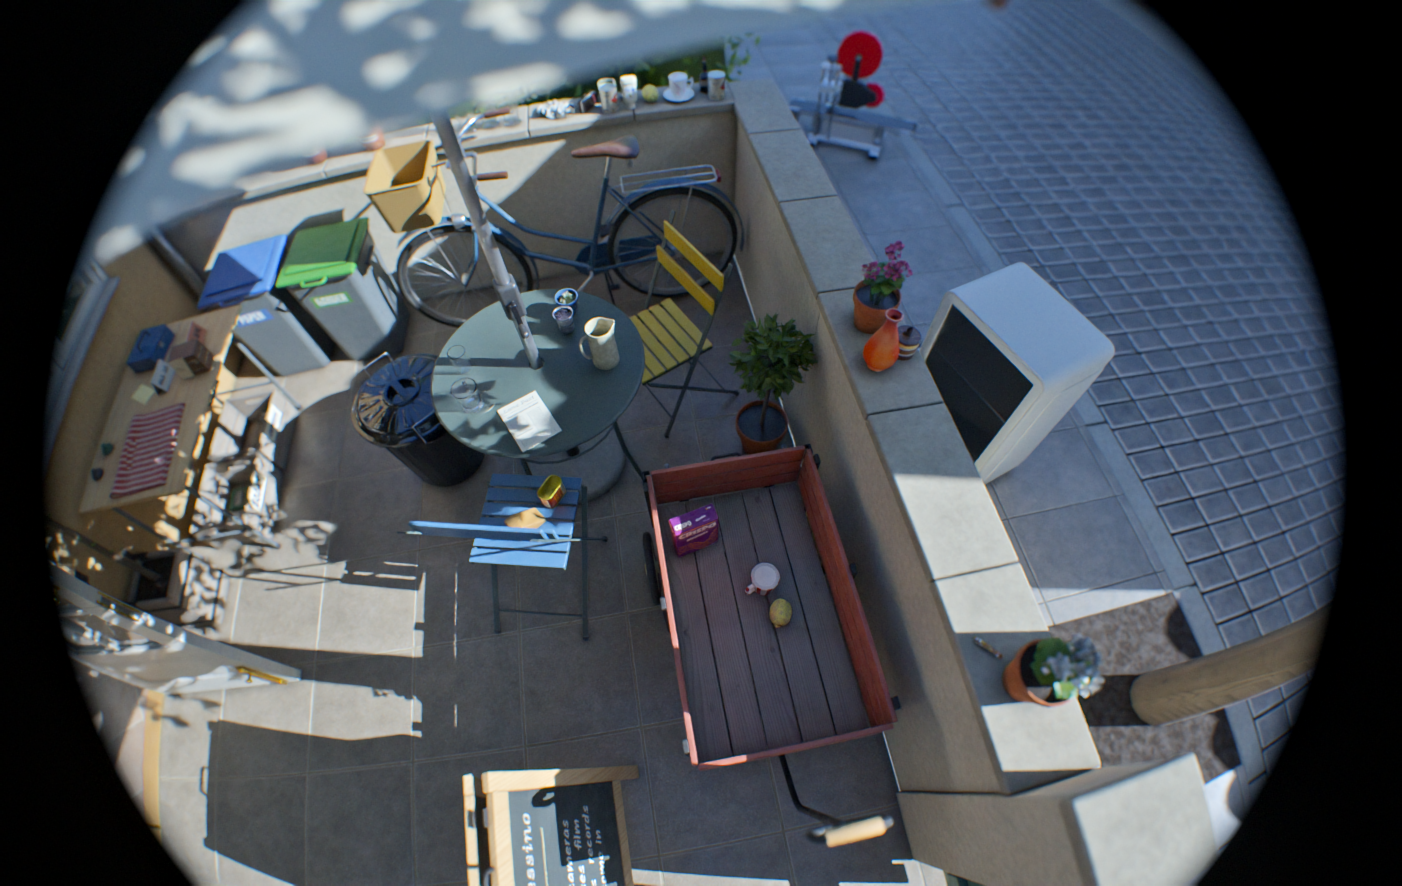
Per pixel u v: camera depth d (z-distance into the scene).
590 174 2.822
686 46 0.449
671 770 2.033
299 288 2.545
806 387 2.350
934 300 3.167
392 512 2.593
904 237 3.444
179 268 2.561
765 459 2.008
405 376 2.302
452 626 2.320
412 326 3.186
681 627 1.938
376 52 0.420
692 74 3.527
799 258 2.064
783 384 2.156
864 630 1.676
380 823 1.943
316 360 2.992
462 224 2.547
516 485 2.127
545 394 2.004
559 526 2.037
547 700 2.167
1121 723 2.029
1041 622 1.352
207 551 2.510
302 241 2.617
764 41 4.902
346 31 0.422
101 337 2.072
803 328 2.252
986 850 1.301
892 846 1.878
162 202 0.368
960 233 3.460
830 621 1.934
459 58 0.427
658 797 1.988
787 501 2.165
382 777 2.026
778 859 1.875
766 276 2.701
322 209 2.663
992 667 1.305
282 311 2.649
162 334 2.205
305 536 2.541
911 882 1.816
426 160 2.424
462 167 1.373
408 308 3.262
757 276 2.886
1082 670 1.052
